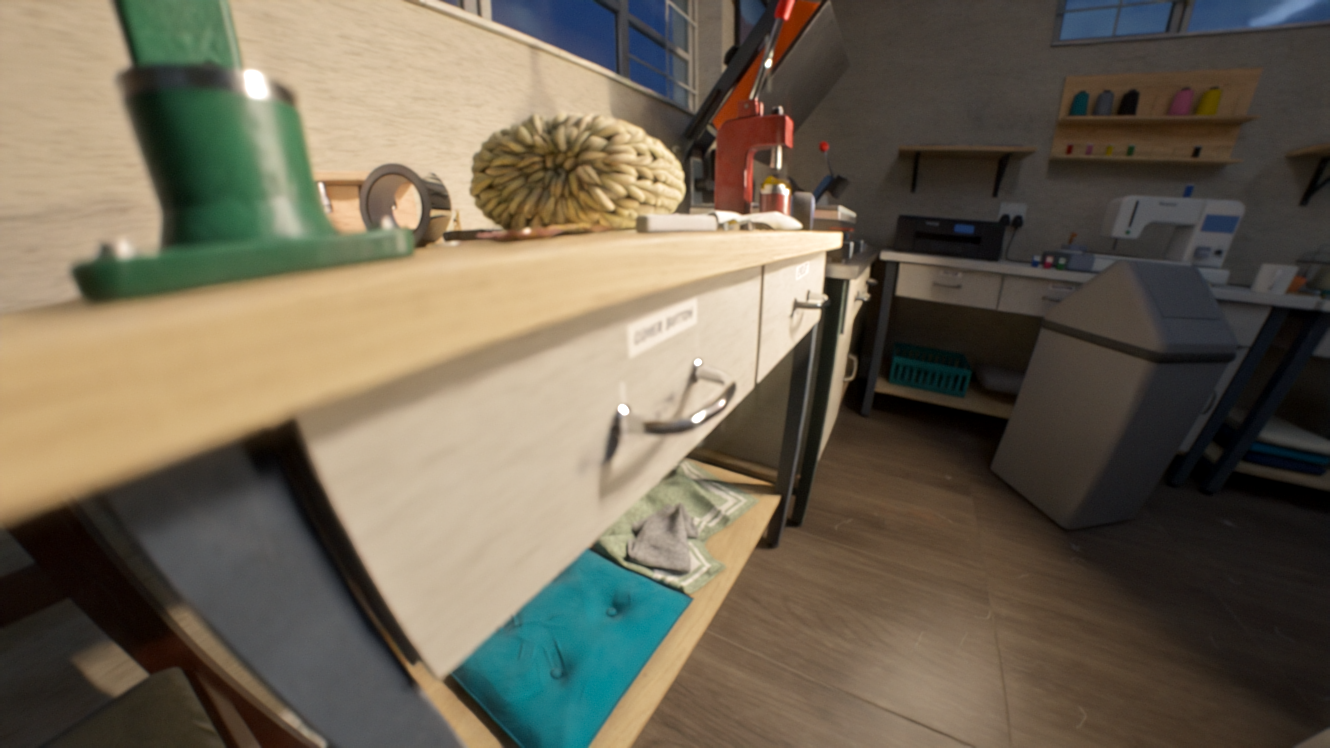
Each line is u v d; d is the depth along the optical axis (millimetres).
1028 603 785
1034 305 1209
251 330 67
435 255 152
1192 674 568
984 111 1440
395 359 97
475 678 504
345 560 124
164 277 84
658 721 635
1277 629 609
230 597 87
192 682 285
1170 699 538
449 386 133
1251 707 495
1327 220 924
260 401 70
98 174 269
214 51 132
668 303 253
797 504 1098
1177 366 742
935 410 1800
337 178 406
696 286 281
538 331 166
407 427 122
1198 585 745
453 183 615
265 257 104
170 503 74
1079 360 938
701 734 611
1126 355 806
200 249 90
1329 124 852
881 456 1453
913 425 1670
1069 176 1349
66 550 232
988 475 1282
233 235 110
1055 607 763
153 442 55
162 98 90
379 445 114
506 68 631
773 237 353
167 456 57
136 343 51
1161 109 1090
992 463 1286
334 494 103
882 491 1253
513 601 181
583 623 596
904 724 591
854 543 1045
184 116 94
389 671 134
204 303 60
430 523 135
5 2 197
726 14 1252
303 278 99
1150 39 1042
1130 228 1103
